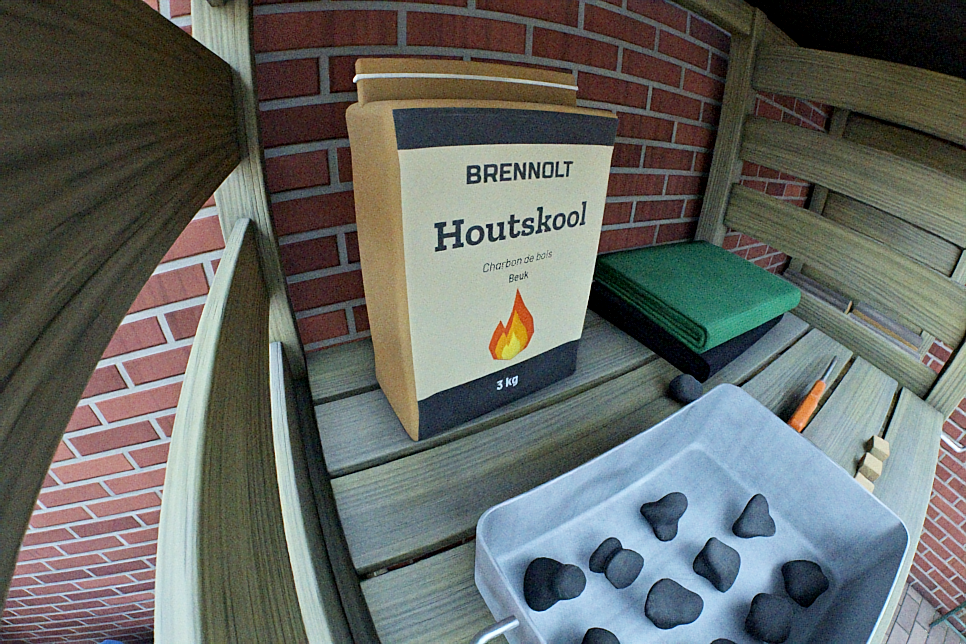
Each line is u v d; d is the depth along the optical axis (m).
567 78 0.349
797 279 1.195
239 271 0.266
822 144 0.535
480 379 0.394
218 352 0.170
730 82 0.655
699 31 0.602
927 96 0.322
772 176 1.011
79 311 0.058
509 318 0.370
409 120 0.228
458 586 0.263
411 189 0.255
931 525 0.848
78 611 0.551
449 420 0.398
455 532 0.308
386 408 0.436
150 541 0.588
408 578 0.266
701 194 0.861
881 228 0.973
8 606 0.410
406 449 0.390
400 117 0.223
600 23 0.514
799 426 0.368
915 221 0.407
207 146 0.196
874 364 0.524
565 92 0.353
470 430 0.423
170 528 0.086
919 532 0.233
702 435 0.377
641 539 0.293
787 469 0.284
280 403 0.362
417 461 0.373
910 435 0.358
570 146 0.312
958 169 0.646
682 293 0.519
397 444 0.391
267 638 0.098
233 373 0.190
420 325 0.317
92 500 0.474
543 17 0.474
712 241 0.832
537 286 0.370
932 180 0.361
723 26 0.564
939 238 0.806
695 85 0.673
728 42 0.650
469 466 0.371
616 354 0.541
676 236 0.891
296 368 0.489
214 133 0.216
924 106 0.333
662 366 0.518
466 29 0.441
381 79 0.260
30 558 0.423
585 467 0.261
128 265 0.086
